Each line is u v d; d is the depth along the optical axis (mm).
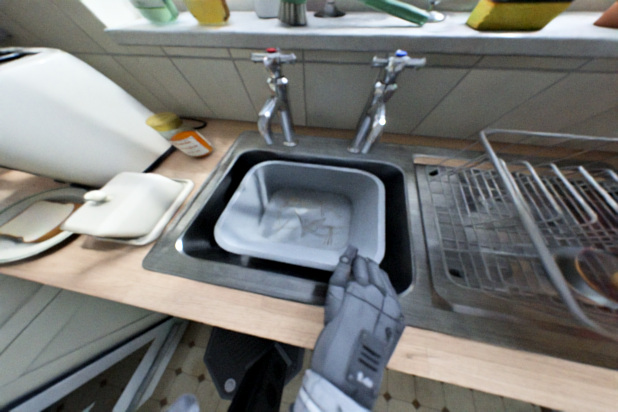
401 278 223
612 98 229
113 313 479
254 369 544
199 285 205
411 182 286
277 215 427
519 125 294
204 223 283
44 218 245
